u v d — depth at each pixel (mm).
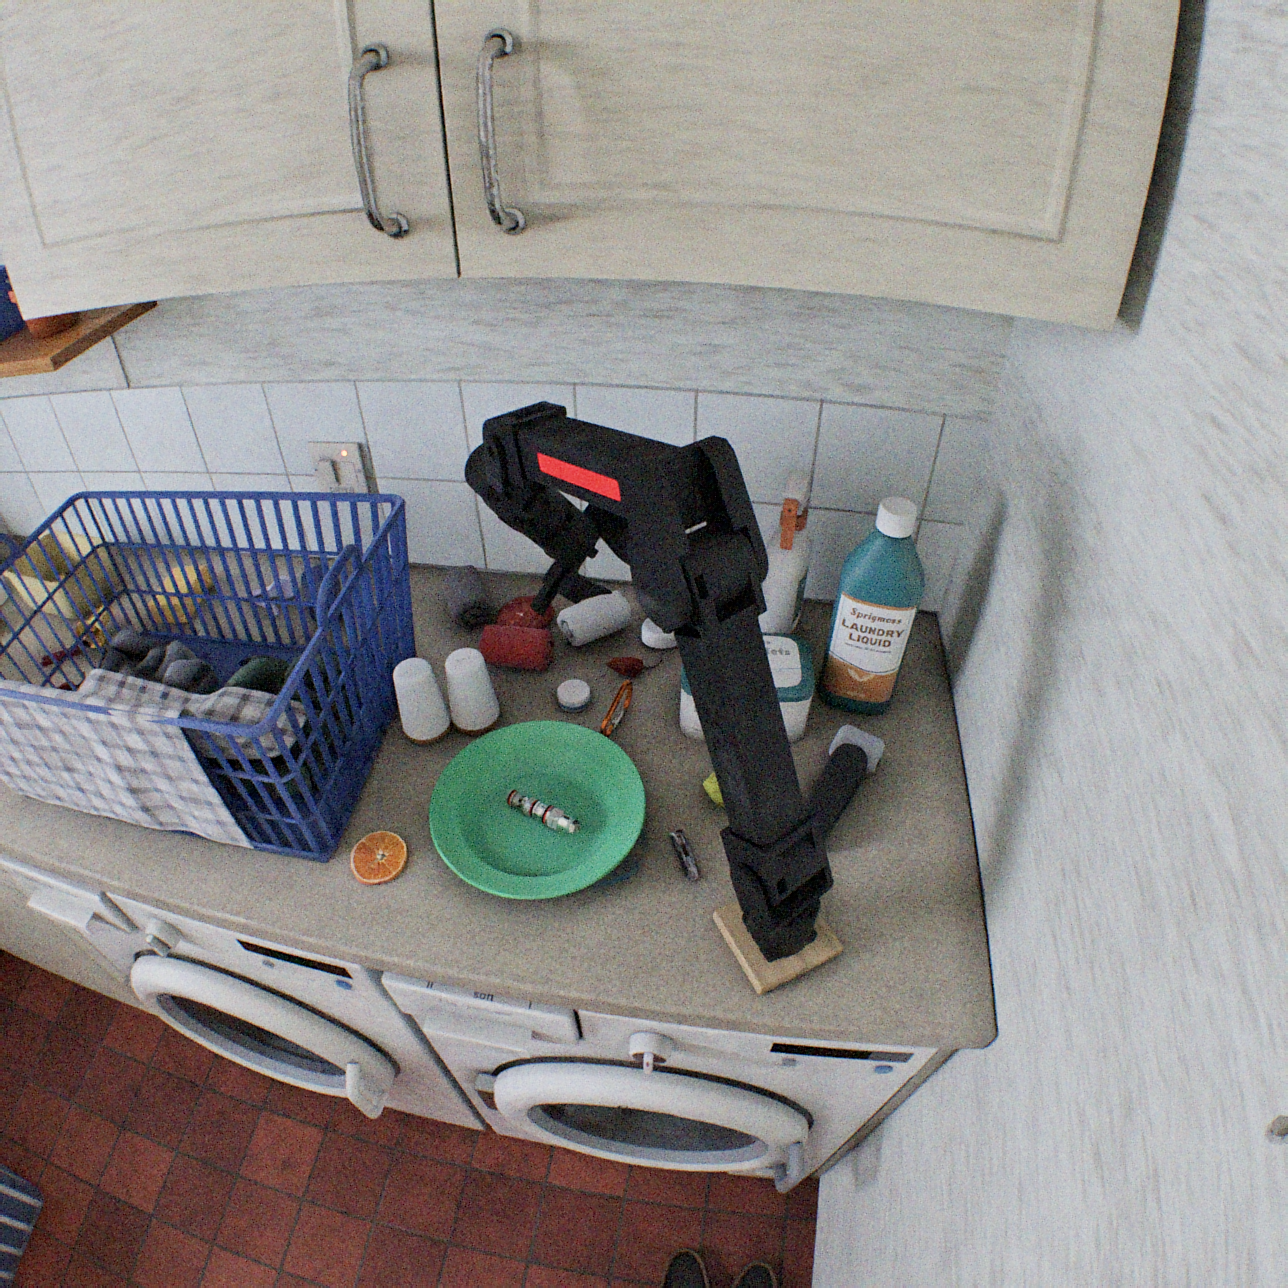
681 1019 676
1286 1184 228
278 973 875
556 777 867
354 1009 907
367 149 458
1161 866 420
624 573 1120
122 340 981
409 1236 1176
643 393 927
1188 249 414
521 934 725
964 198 455
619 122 461
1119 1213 357
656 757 890
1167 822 422
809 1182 1251
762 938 674
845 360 862
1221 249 374
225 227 545
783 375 890
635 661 976
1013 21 368
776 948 674
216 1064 1403
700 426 945
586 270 539
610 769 844
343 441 1041
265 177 512
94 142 494
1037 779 648
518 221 515
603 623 1003
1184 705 420
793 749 894
